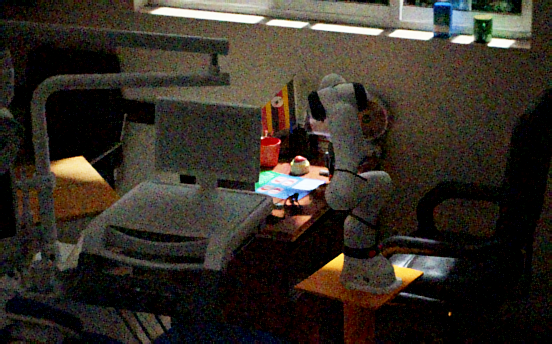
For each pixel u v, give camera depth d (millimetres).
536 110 5124
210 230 4508
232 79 6281
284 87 5986
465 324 6249
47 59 6537
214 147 4763
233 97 6312
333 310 6113
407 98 5981
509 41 5800
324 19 6133
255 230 4694
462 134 5941
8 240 4698
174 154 4819
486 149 5923
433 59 5871
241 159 4739
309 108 5095
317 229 5593
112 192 5571
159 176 6621
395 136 6067
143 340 6177
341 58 6035
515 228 5254
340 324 6124
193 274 5546
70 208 5426
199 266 4434
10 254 4719
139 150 6612
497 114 5848
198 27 6254
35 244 5302
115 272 5022
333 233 5974
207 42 4577
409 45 5891
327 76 5182
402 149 6076
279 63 6160
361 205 5036
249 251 5404
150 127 6542
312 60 6092
